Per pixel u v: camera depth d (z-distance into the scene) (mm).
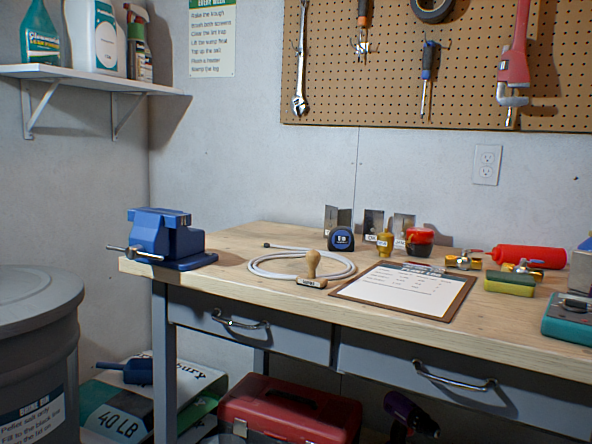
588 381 647
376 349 854
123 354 1856
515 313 814
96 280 1685
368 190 1433
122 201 1749
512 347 688
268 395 1349
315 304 836
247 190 1645
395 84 1323
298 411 1277
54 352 1015
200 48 1644
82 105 1539
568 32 1112
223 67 1611
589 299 799
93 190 1622
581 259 914
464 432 1407
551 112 1154
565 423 721
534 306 855
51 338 1002
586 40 1098
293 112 1459
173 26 1687
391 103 1336
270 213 1614
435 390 812
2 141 1318
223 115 1644
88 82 1368
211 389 1875
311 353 922
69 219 1550
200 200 1752
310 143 1501
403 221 1252
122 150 1717
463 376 785
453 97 1255
